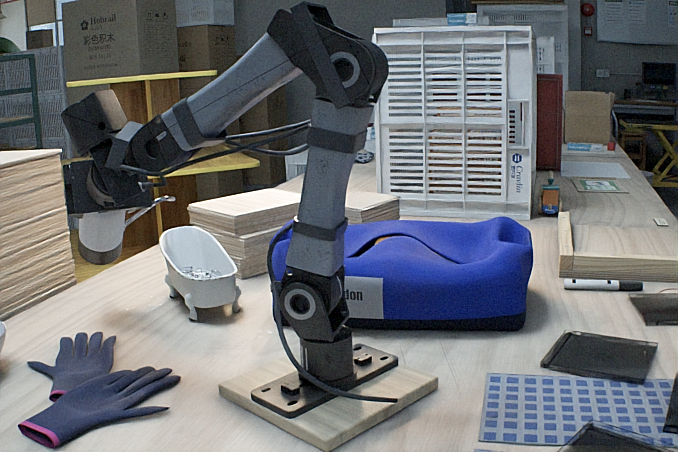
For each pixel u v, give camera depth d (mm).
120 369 895
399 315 974
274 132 788
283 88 6689
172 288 1174
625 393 758
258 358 923
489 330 980
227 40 5391
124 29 4116
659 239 1362
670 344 885
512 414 737
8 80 4716
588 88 6844
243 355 934
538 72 3359
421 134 1673
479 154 1641
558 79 2150
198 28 5067
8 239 1123
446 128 1650
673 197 5332
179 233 1224
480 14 4767
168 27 4401
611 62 6691
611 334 938
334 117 697
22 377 867
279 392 768
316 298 744
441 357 903
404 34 1620
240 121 6423
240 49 8490
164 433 730
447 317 966
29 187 1172
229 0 5360
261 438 719
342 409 744
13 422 745
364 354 843
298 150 825
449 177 1747
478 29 1553
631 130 6272
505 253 955
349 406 750
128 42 4130
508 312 958
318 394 760
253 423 751
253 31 7851
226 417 765
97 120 788
